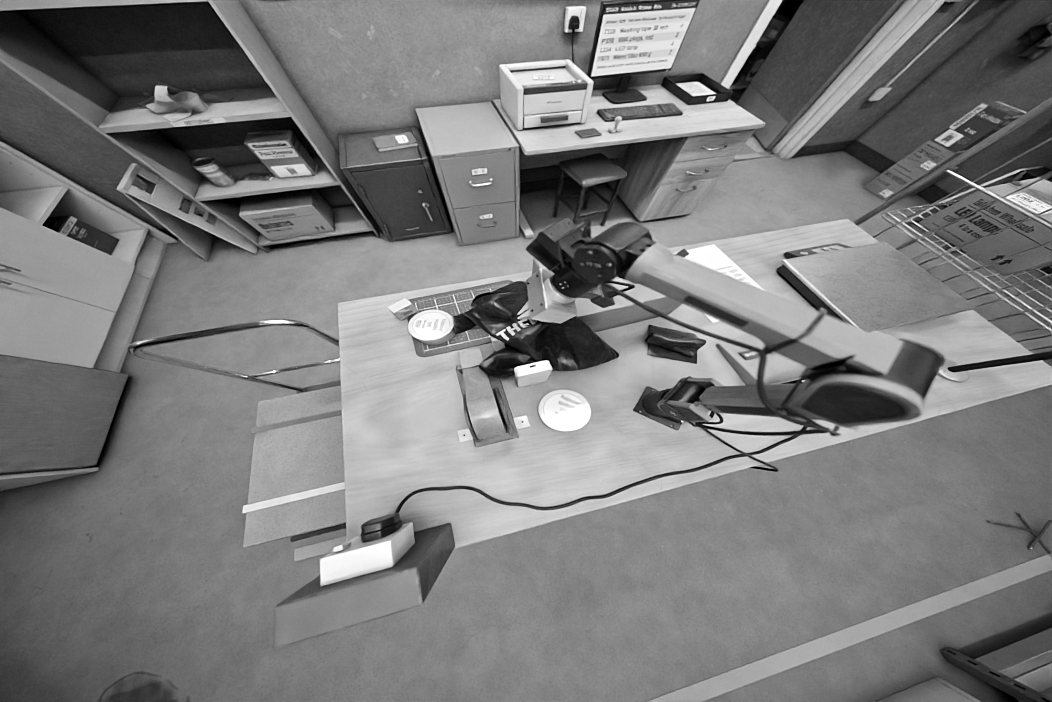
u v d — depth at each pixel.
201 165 1.450
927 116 2.185
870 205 2.280
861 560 1.149
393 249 1.989
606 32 1.348
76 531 1.173
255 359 1.564
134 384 1.487
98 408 1.321
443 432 0.597
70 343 1.330
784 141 2.536
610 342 0.707
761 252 0.867
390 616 1.054
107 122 1.181
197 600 1.071
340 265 1.911
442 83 1.508
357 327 0.722
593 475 0.559
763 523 1.208
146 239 1.872
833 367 0.246
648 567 1.132
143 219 1.839
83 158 1.472
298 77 1.361
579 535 1.182
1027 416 1.446
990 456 1.349
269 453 0.969
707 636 1.035
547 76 1.396
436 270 1.896
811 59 2.244
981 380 0.666
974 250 0.872
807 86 2.273
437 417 0.612
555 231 0.356
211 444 1.344
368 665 0.991
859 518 1.220
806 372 0.273
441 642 1.021
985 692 0.973
